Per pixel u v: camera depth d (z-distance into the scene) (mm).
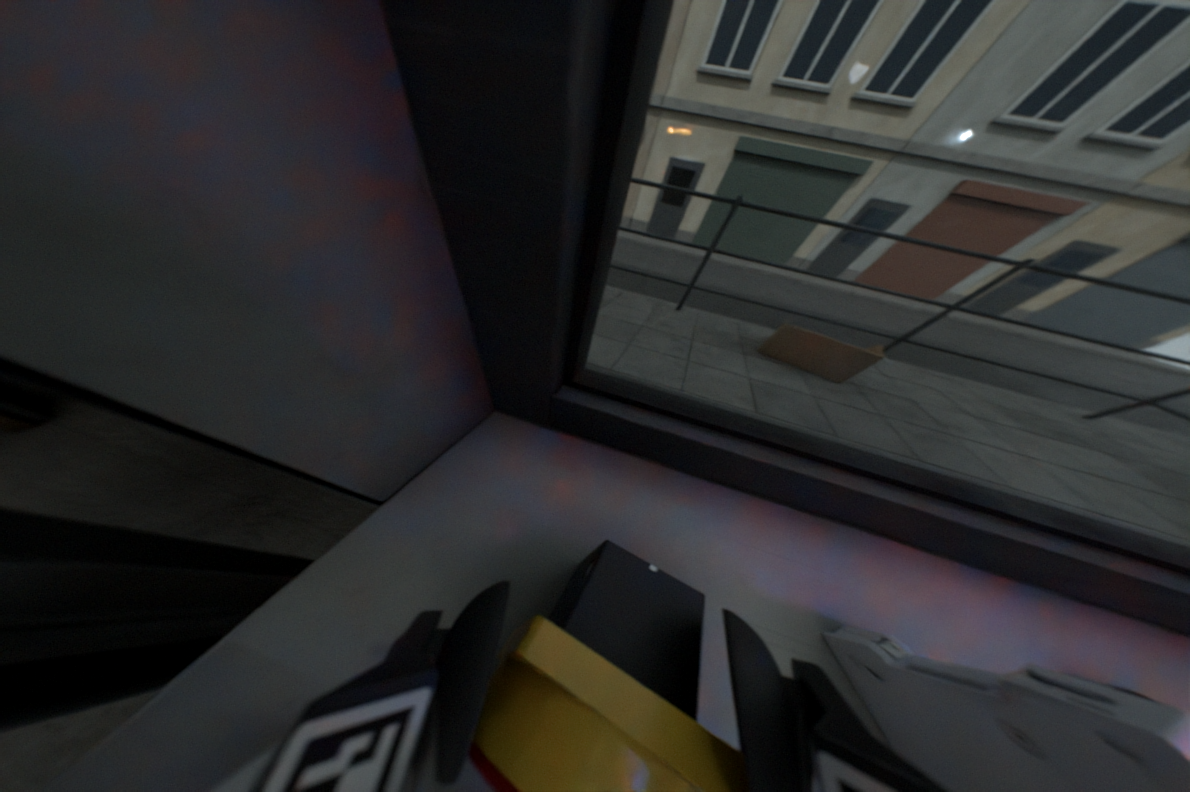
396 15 54
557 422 182
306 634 91
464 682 54
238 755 72
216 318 54
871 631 114
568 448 179
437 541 121
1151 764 55
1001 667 122
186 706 76
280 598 97
